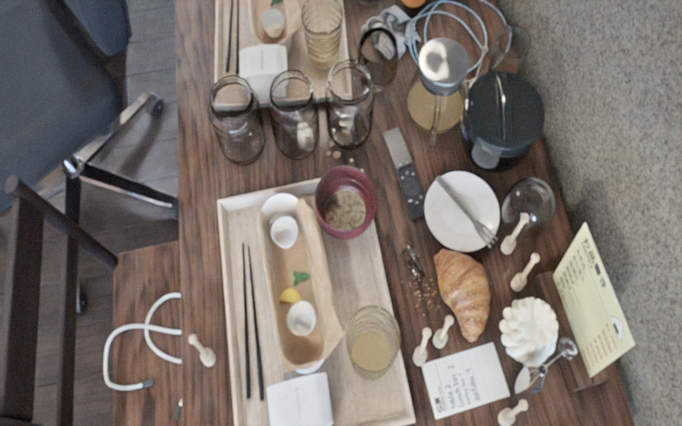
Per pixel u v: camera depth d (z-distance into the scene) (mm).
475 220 959
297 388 797
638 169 798
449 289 886
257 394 859
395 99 1085
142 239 1743
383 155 1034
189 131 1060
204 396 865
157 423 1120
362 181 955
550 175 1014
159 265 1254
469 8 1175
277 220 940
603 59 853
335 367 874
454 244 946
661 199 755
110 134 1752
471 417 849
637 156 797
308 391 797
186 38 1150
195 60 1127
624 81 806
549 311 823
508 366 879
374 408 849
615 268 892
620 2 792
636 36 765
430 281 935
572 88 959
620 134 832
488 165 959
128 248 1731
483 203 981
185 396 865
